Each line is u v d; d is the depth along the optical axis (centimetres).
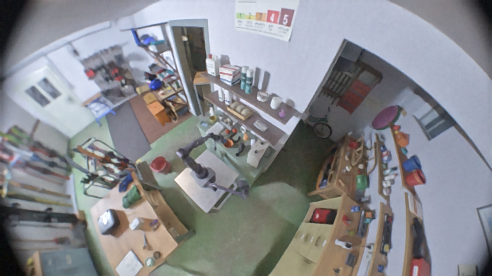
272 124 117.2
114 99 242.9
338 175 139.9
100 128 210.7
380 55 34.7
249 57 84.7
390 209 75.3
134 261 59.5
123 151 190.8
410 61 26.6
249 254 133.1
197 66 411.9
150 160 193.4
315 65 59.7
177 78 191.8
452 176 32.9
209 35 91.7
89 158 92.5
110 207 80.3
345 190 127.5
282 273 97.4
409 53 25.3
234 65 99.9
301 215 173.8
